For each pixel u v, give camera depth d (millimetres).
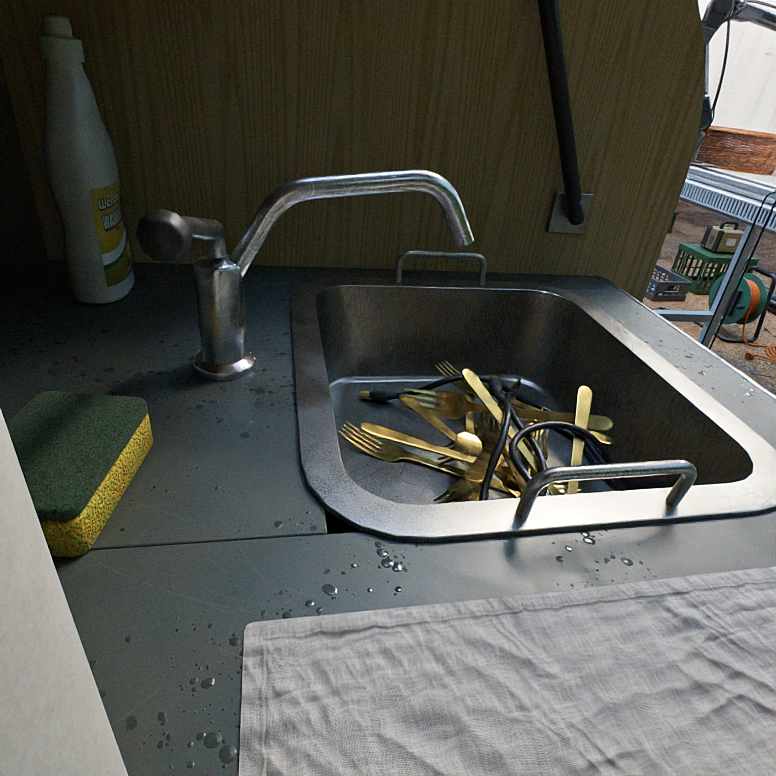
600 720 210
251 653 219
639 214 674
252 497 298
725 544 302
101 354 413
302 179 354
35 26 466
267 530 278
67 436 278
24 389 363
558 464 530
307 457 326
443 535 282
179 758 185
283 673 214
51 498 240
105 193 450
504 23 534
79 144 420
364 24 513
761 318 2869
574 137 608
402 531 282
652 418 475
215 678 210
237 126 538
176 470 310
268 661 217
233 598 242
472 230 644
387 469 498
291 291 558
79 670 122
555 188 636
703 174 1534
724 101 2125
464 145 590
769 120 2192
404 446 531
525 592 261
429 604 249
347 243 624
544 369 650
